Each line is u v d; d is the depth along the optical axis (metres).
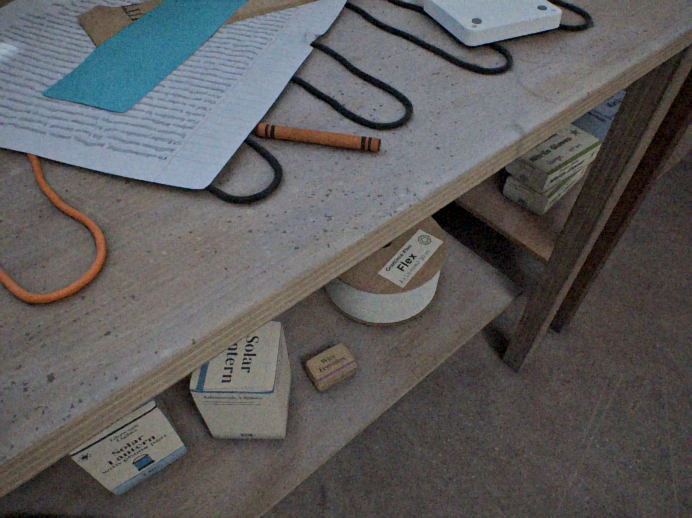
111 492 0.827
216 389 0.745
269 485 0.837
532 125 0.339
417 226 1.061
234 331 0.244
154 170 0.297
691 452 1.083
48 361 0.220
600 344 1.254
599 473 1.052
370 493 1.021
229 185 0.296
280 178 0.296
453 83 0.372
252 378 0.756
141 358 0.222
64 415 0.204
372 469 1.051
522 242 1.199
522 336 1.109
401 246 1.023
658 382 1.188
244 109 0.339
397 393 0.945
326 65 0.386
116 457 0.746
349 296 1.001
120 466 0.768
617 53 0.404
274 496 0.826
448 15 0.411
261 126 0.320
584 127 1.383
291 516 0.991
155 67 0.371
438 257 1.006
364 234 0.273
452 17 0.407
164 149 0.310
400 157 0.315
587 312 1.315
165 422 0.767
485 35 0.397
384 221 0.279
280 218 0.279
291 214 0.281
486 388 1.173
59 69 0.368
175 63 0.375
